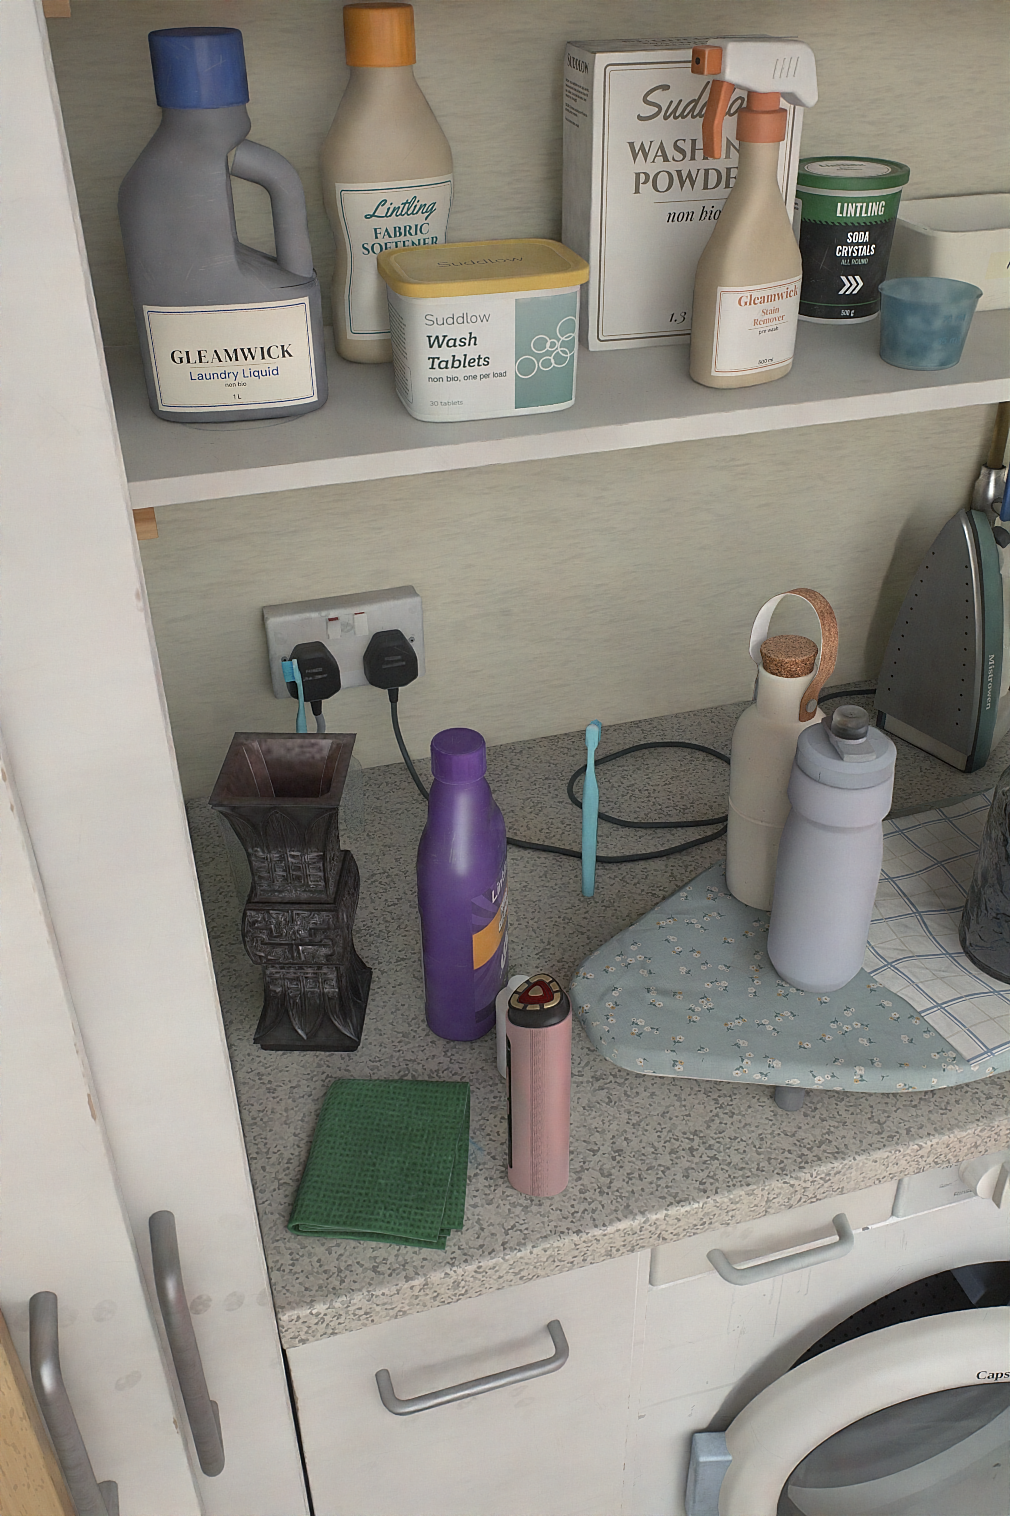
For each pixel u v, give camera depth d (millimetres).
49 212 425
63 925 570
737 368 960
